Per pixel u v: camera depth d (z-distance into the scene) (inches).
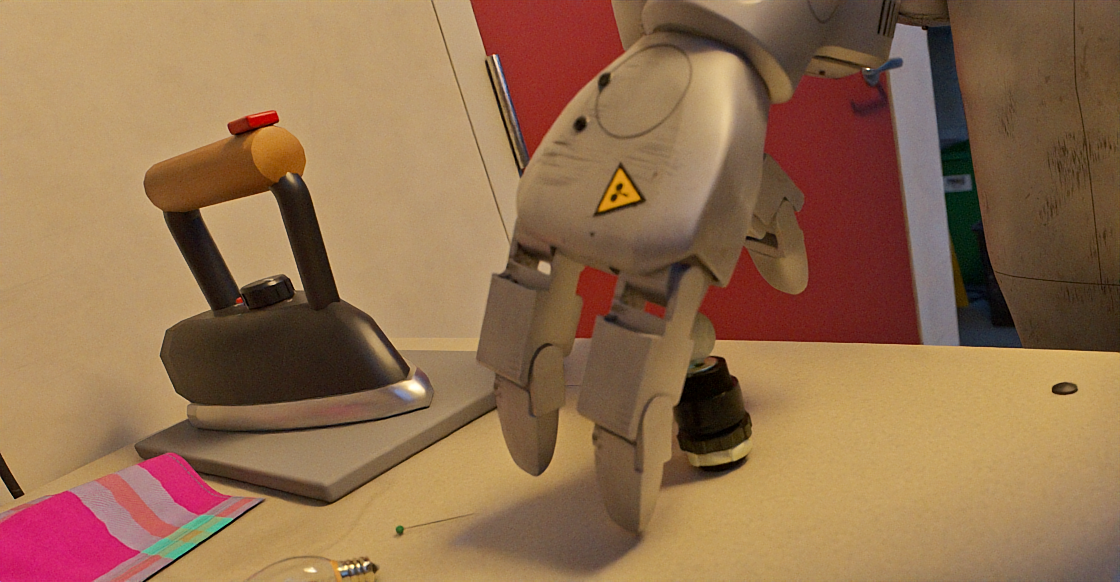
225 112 24.09
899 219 64.08
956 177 131.47
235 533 15.31
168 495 16.41
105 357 22.40
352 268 28.53
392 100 28.73
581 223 10.46
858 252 59.35
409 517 14.44
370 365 17.89
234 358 18.70
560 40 34.76
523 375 11.70
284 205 16.42
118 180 21.96
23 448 20.97
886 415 14.55
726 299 47.30
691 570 11.31
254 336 18.34
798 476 13.14
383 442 16.73
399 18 28.37
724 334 47.60
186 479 16.85
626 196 10.20
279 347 18.08
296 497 16.30
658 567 11.53
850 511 11.93
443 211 31.27
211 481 18.21
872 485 12.47
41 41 19.79
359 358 17.84
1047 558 10.14
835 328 58.04
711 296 46.13
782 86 11.17
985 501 11.53
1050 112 16.86
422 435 17.09
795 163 51.20
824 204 54.68
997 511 11.25
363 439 17.15
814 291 55.09
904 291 66.43
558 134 10.96
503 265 34.05
